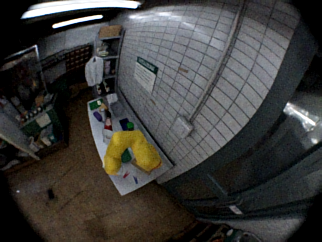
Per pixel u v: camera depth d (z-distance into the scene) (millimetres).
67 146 1130
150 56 581
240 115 299
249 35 123
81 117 1718
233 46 211
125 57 880
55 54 657
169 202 1164
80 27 729
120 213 779
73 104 1838
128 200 1023
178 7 242
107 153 388
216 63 305
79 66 1614
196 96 439
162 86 593
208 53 310
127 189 576
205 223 732
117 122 984
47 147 628
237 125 319
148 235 540
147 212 943
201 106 436
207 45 293
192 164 601
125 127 973
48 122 705
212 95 375
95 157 1325
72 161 1015
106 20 1148
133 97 968
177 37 376
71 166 936
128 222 682
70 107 1735
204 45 303
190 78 429
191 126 497
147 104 794
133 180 649
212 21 200
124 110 1124
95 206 668
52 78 1035
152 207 1038
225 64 278
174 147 696
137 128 1010
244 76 236
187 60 401
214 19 185
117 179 608
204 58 335
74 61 1349
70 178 759
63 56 924
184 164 668
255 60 166
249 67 202
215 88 354
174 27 351
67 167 861
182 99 510
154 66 578
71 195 525
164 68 529
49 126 717
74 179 805
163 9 306
